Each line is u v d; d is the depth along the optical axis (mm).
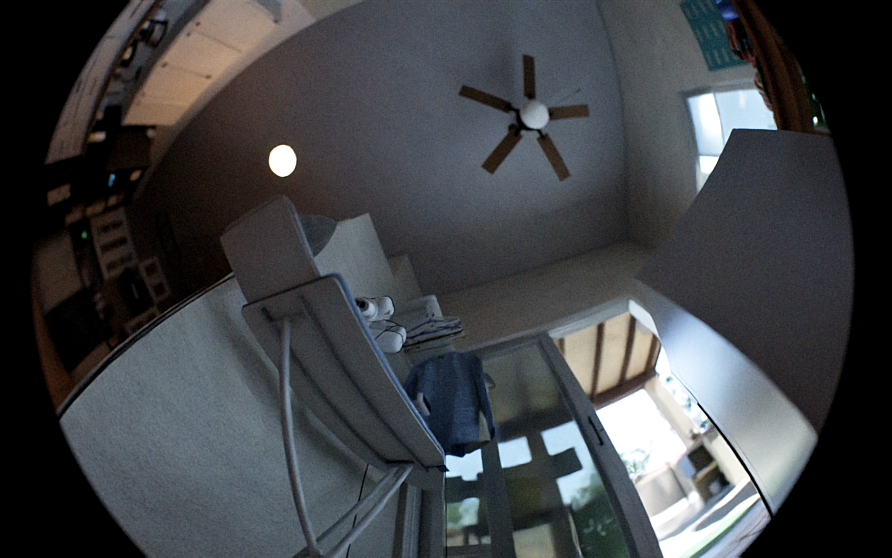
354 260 1443
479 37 1622
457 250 2929
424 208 2640
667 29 713
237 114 1727
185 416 255
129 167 725
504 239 2876
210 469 241
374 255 1816
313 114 1934
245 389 464
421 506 874
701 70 688
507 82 1905
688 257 287
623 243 2779
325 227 627
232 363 455
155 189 1860
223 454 299
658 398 2525
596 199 2662
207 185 2099
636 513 435
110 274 1139
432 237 2848
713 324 192
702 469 1032
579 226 2800
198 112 1531
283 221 414
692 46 606
